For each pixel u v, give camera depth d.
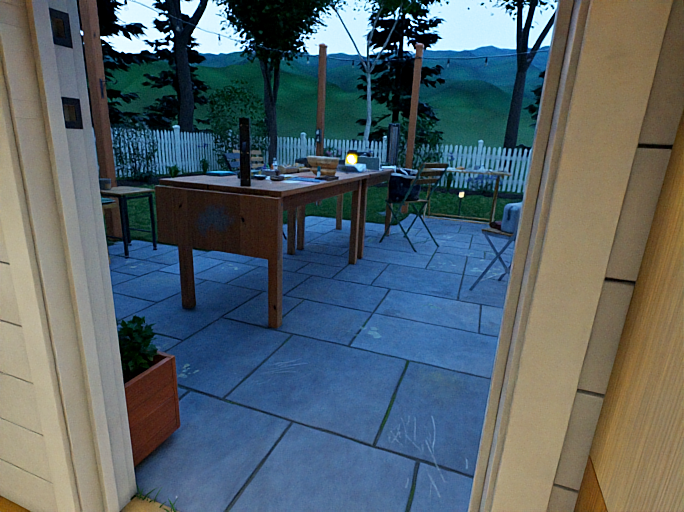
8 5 0.674
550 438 0.491
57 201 0.794
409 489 1.191
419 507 1.133
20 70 0.705
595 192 0.410
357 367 1.825
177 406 1.324
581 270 0.432
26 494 1.044
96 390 0.928
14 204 0.745
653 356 0.363
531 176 0.484
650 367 0.366
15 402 0.948
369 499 1.150
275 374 1.739
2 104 0.693
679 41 0.369
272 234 1.917
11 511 1.061
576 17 0.397
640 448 0.362
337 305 2.512
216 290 2.654
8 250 0.787
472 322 2.361
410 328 2.241
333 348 1.982
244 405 1.532
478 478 0.612
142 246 3.597
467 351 2.018
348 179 2.759
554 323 0.456
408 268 3.340
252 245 1.971
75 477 0.936
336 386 1.675
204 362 1.804
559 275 0.441
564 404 0.474
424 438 1.401
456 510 1.129
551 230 0.433
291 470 1.238
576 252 0.430
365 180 3.343
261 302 2.497
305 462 1.272
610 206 0.408
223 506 1.105
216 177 2.362
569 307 0.446
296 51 8.069
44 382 0.858
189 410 1.485
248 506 1.110
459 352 2.004
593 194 0.411
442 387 1.705
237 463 1.254
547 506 0.515
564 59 0.436
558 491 0.519
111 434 1.008
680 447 0.300
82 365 0.900
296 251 3.683
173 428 1.320
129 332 1.176
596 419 0.479
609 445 0.432
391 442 1.375
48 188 0.778
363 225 3.452
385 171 3.709
